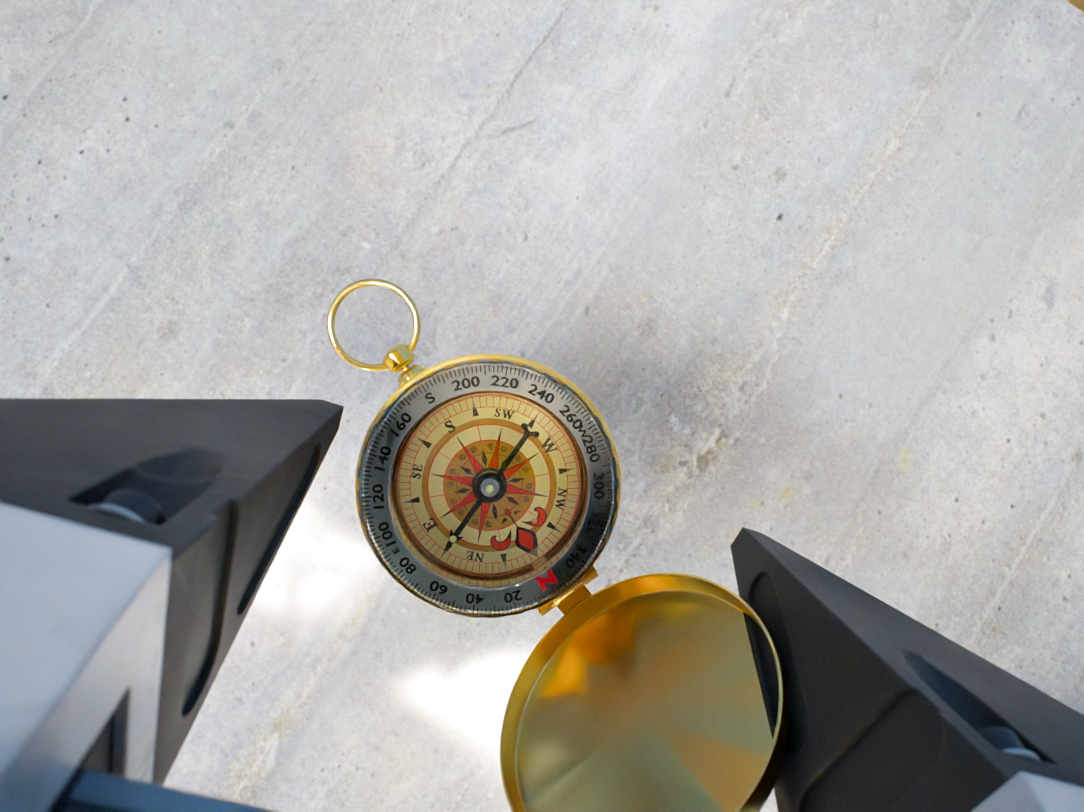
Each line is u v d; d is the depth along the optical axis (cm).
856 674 8.5
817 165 22.6
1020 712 7.9
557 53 22.2
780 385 22.1
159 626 5.3
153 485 6.7
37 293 20.7
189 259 21.1
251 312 21.1
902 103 22.9
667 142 22.3
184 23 21.5
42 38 21.2
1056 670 22.2
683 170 22.3
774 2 22.8
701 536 21.7
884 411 22.3
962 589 22.1
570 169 22.0
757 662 10.7
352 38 21.8
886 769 7.7
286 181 21.4
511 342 21.6
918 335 22.5
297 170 21.5
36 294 20.7
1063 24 23.5
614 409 21.7
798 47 22.8
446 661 20.9
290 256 21.3
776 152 22.5
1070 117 23.3
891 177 22.8
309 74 21.6
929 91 23.0
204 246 21.1
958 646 9.7
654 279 22.0
